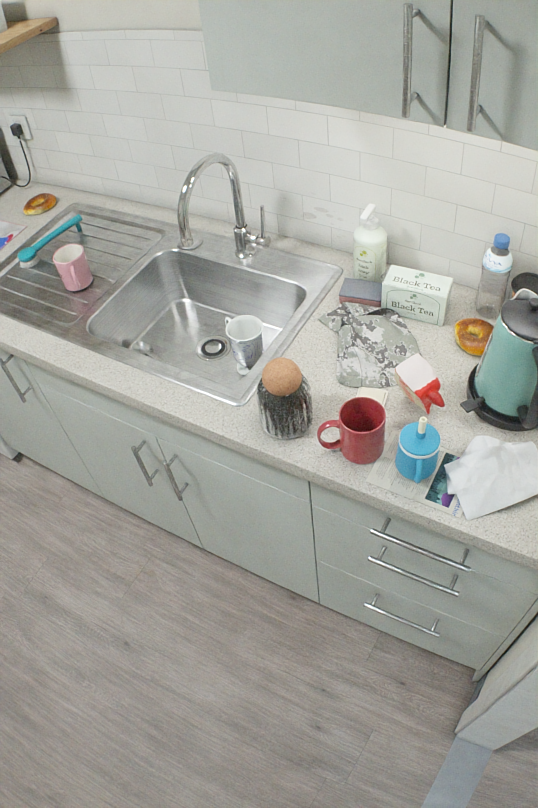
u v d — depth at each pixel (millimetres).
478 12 652
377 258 1338
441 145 1156
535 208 1155
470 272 1360
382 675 1709
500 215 1210
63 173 1776
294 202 1457
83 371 1300
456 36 694
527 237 1215
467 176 1181
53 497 2170
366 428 1150
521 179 1123
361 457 1089
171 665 1764
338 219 1433
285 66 849
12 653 1792
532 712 1116
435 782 1489
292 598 1885
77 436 1687
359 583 1482
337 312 1358
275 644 1793
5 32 1290
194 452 1367
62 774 1539
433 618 1435
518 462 1052
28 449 2064
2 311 1449
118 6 1225
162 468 1537
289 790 1507
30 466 2264
